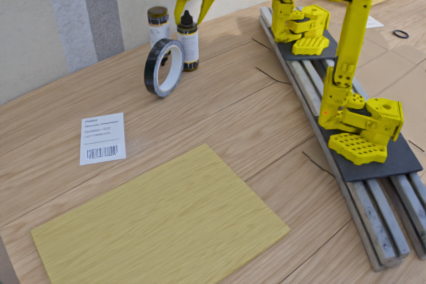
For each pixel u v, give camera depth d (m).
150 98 0.688
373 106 0.489
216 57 0.791
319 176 0.557
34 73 0.702
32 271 0.433
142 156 0.583
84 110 0.663
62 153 0.585
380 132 0.498
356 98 0.496
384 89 0.718
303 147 0.601
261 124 0.639
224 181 0.534
